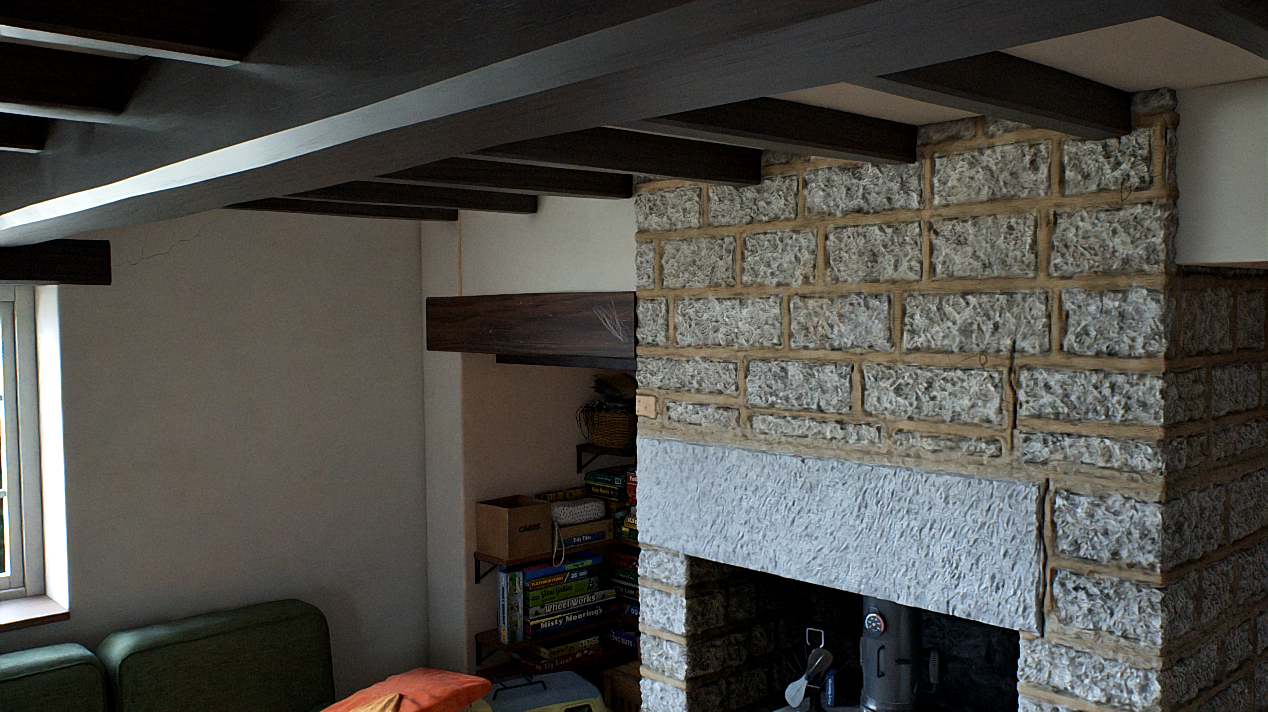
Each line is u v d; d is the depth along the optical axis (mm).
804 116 2137
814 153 2241
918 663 2795
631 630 4161
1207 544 2205
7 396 3331
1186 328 2111
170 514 3407
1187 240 2043
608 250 3229
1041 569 2234
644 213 3094
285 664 3402
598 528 4028
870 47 802
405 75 1071
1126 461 2097
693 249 2953
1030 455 2244
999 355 2288
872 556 2544
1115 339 2101
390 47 1090
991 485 2308
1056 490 2209
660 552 3089
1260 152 1944
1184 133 2040
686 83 922
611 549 4350
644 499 3128
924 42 790
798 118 2124
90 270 3217
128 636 3195
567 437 4178
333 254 3766
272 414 3629
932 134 2385
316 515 3747
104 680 3072
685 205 2970
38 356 3353
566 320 3358
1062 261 2172
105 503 3274
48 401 3286
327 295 3755
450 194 3236
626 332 3151
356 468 3848
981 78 1678
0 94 1582
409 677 3257
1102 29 1585
